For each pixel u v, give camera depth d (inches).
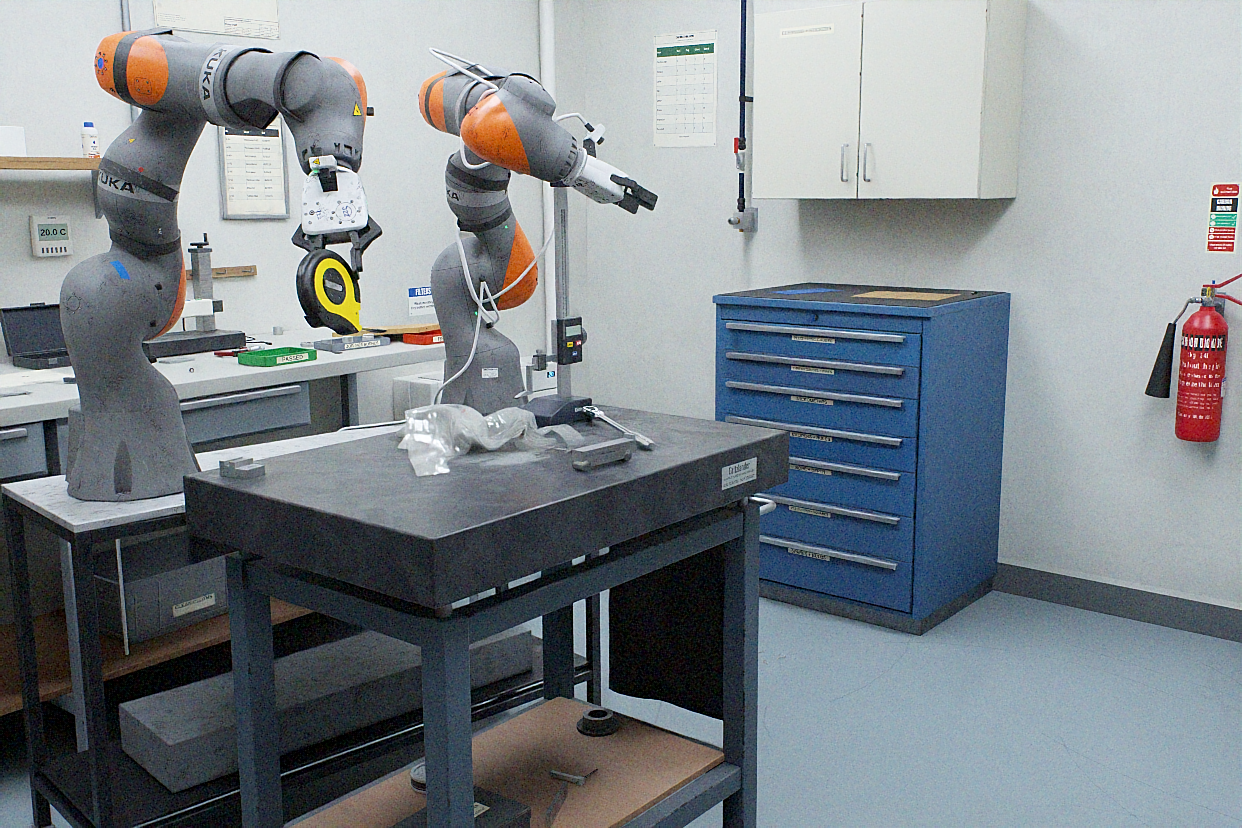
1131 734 121.27
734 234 180.99
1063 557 156.75
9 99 127.79
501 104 85.71
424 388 166.80
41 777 97.73
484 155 86.65
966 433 150.04
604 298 198.73
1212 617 146.42
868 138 152.50
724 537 88.89
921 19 146.00
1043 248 152.51
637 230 192.37
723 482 85.12
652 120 187.40
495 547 68.22
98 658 85.26
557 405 94.41
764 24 159.43
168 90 81.20
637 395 197.35
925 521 143.78
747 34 174.65
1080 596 156.04
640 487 77.88
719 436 89.49
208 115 81.51
